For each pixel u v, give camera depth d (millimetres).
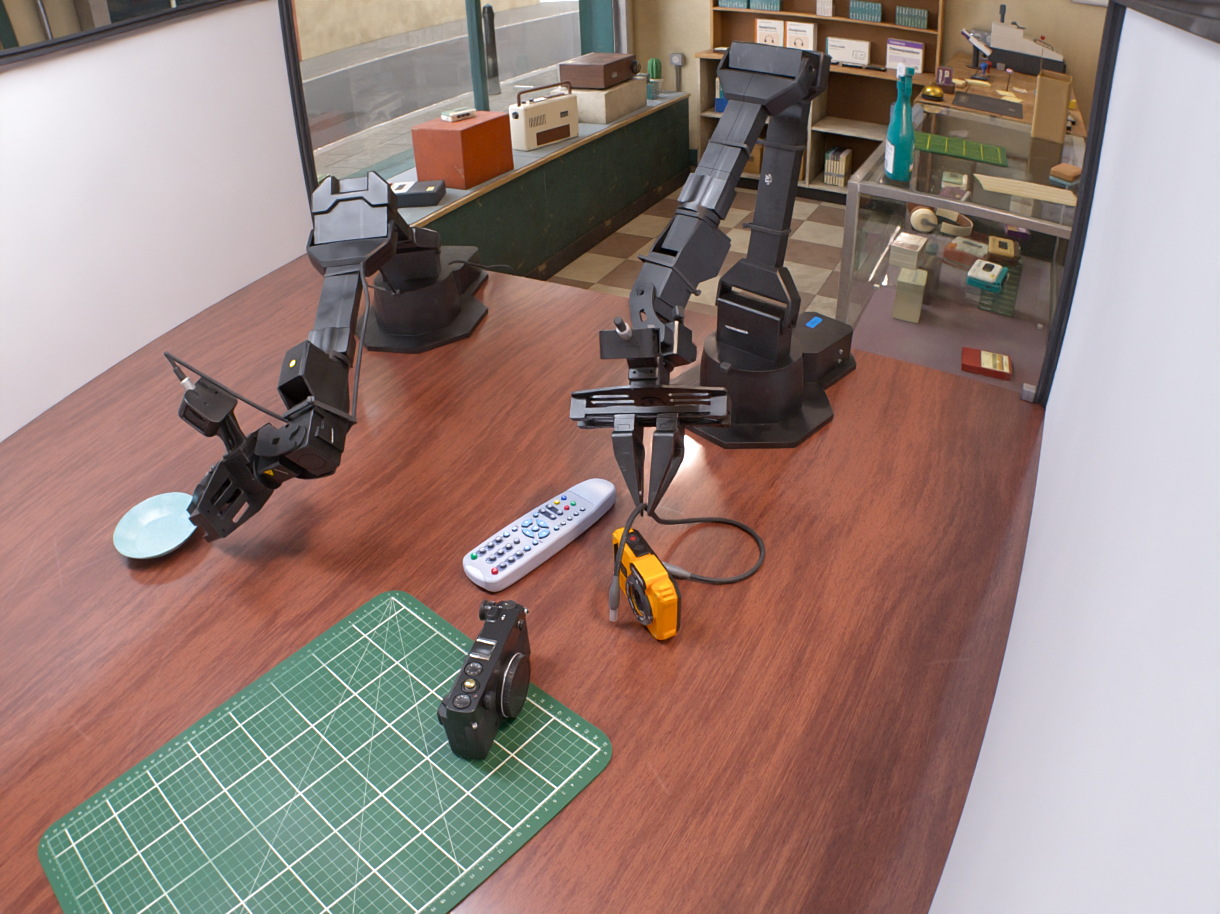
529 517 849
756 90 777
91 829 557
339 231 887
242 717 667
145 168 1183
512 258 3297
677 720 661
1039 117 2072
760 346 964
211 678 706
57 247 1080
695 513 874
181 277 1328
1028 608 622
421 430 1027
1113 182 639
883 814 570
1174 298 323
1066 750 308
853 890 520
